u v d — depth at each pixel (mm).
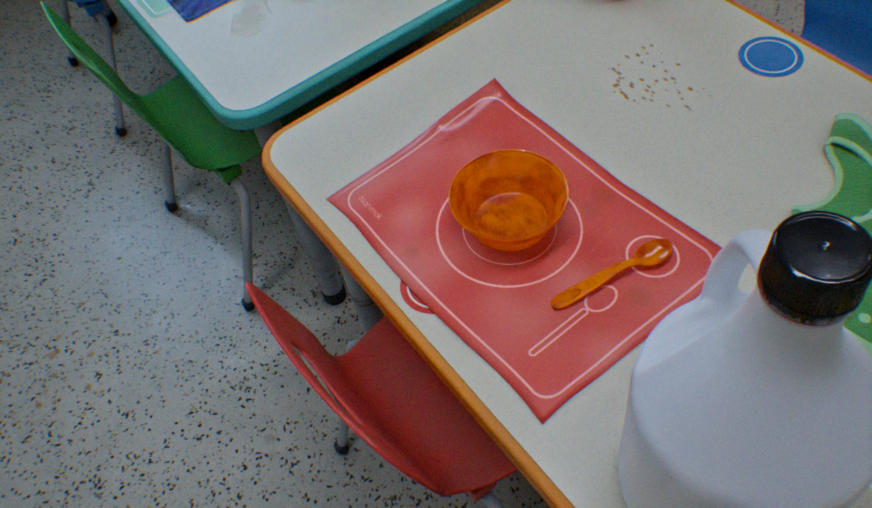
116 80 1258
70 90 1856
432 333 769
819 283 391
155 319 1441
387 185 886
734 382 472
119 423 1324
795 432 466
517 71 973
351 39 1047
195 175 1644
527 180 842
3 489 1279
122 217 1599
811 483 478
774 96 898
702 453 494
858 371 477
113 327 1441
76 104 1823
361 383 975
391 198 875
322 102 1301
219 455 1269
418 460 899
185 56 1068
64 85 1870
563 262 798
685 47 962
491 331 760
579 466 676
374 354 1013
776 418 465
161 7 1140
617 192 842
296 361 750
